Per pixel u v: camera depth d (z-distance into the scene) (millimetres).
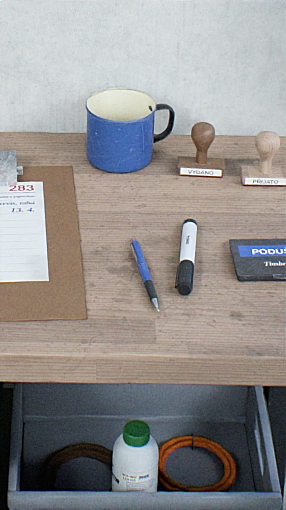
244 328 1506
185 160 1782
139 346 1477
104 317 1520
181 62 1832
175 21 1803
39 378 1482
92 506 1708
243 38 1814
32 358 1469
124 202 1723
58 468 1888
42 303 1536
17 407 1841
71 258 1611
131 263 1609
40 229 1661
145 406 1969
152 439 1741
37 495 1702
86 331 1498
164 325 1509
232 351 1471
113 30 1810
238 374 1476
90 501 1704
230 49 1822
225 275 1591
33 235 1650
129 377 1480
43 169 1782
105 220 1687
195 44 1819
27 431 1957
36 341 1482
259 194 1743
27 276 1578
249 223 1685
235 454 1922
